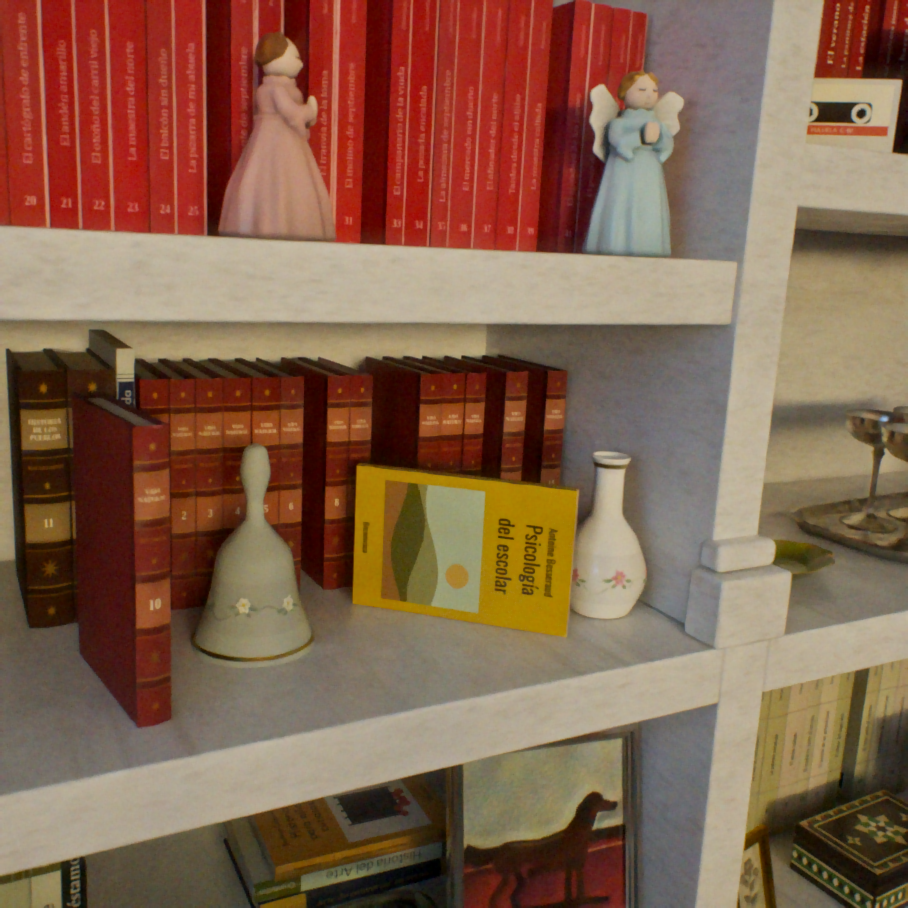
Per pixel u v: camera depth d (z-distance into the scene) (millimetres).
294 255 536
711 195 710
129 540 549
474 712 623
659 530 782
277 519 767
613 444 830
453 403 819
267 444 748
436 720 610
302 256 538
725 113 694
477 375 824
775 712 998
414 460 824
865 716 1072
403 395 835
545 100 723
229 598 656
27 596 701
